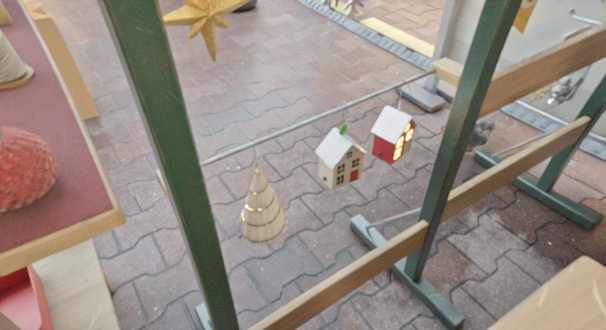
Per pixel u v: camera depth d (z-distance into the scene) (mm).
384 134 772
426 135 1684
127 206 1395
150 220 1345
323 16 2686
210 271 557
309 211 1365
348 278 859
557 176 1326
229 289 610
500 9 611
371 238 1227
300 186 1460
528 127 1718
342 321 1072
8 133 295
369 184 1465
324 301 854
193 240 500
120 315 1096
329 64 2177
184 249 1254
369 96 687
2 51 432
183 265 1210
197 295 1134
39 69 477
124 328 1069
